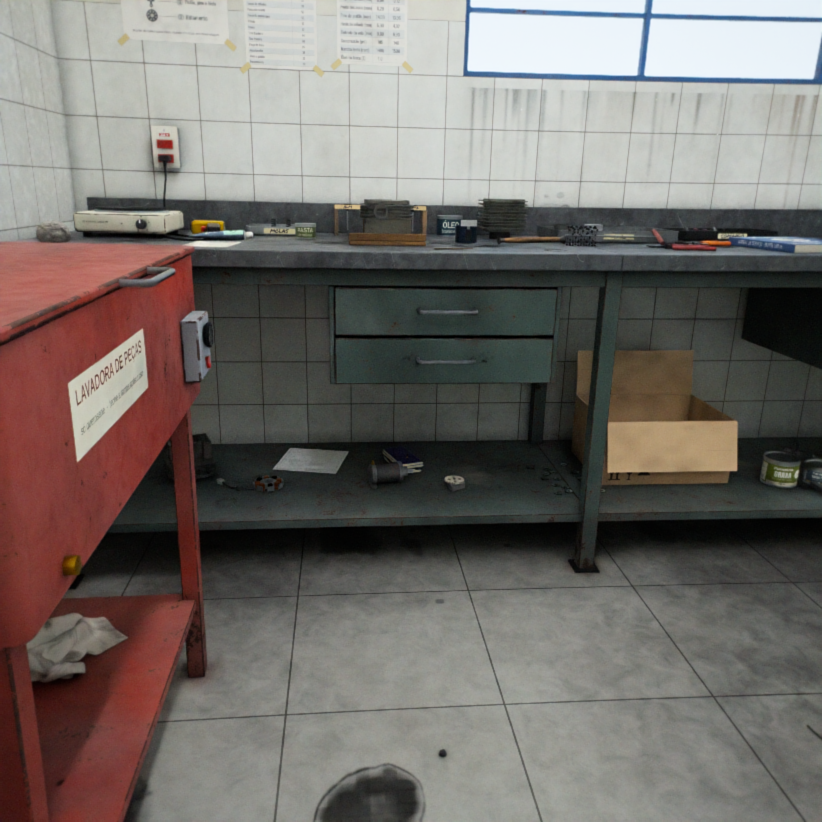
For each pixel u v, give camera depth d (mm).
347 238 2146
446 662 1684
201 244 1825
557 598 1955
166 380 1182
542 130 2373
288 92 2272
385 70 2280
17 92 1915
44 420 699
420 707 1539
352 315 1829
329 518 1996
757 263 1844
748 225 2504
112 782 1095
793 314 2278
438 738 1456
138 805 1294
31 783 727
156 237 1970
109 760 1136
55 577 724
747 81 2467
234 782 1344
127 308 971
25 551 657
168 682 1318
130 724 1209
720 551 2231
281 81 2262
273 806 1294
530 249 1901
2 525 632
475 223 2045
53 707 1246
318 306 2470
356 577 2036
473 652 1722
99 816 1039
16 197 1894
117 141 2269
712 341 2637
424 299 1834
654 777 1377
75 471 778
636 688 1615
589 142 2398
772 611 1924
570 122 2375
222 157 2308
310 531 2297
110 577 2015
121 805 1056
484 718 1512
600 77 2420
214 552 2158
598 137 2396
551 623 1843
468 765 1391
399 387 2578
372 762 1393
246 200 2351
